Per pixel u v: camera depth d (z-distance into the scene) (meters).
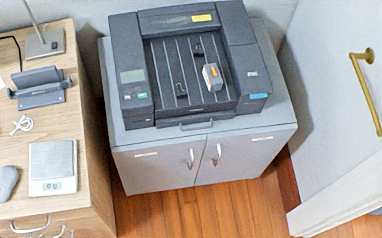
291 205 1.583
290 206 1.597
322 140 1.228
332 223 1.329
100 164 1.460
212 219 1.710
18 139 1.076
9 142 1.078
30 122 1.083
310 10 1.091
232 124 1.147
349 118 1.015
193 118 1.114
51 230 1.366
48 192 1.011
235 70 1.031
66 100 1.085
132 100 1.038
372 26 0.780
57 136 1.063
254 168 1.504
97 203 1.216
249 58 1.026
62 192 1.007
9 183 1.014
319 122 1.226
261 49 1.192
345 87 1.000
